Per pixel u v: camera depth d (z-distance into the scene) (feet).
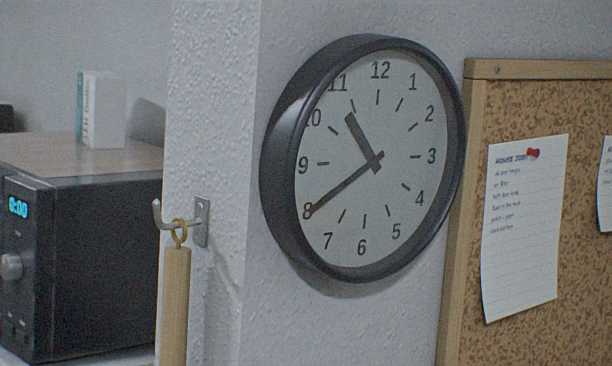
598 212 3.555
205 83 2.743
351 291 2.931
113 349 5.567
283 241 2.675
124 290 5.538
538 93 3.261
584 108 3.432
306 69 2.609
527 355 3.489
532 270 3.407
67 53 7.626
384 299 3.025
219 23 2.678
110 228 5.411
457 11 2.993
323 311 2.876
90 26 7.342
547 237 3.433
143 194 5.501
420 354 3.174
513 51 3.186
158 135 6.763
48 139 6.517
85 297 5.393
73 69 7.573
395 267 2.859
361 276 2.781
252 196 2.639
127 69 7.001
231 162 2.679
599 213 3.560
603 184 3.578
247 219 2.643
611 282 3.736
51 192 5.158
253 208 2.648
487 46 3.105
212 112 2.728
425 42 2.933
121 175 5.558
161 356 2.799
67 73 7.646
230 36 2.646
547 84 3.281
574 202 3.496
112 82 6.261
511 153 3.226
